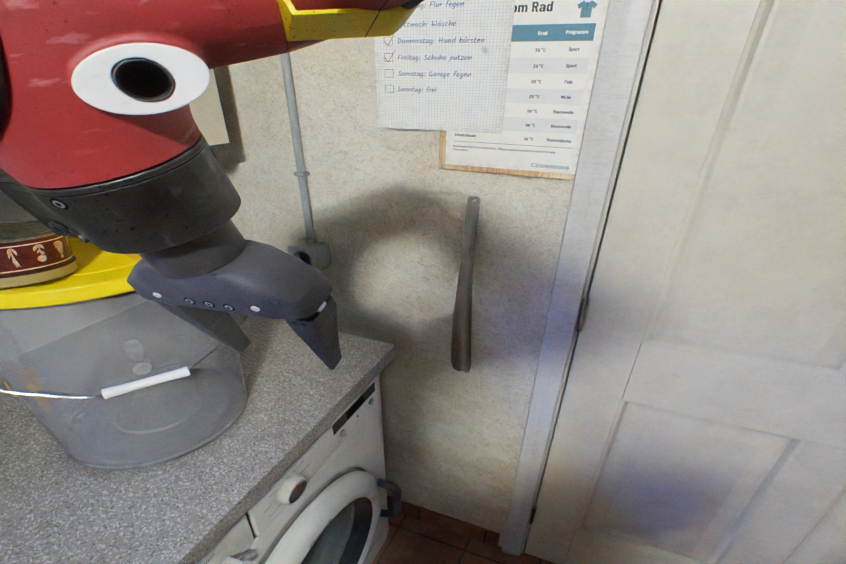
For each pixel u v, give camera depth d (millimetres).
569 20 615
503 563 1289
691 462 937
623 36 597
